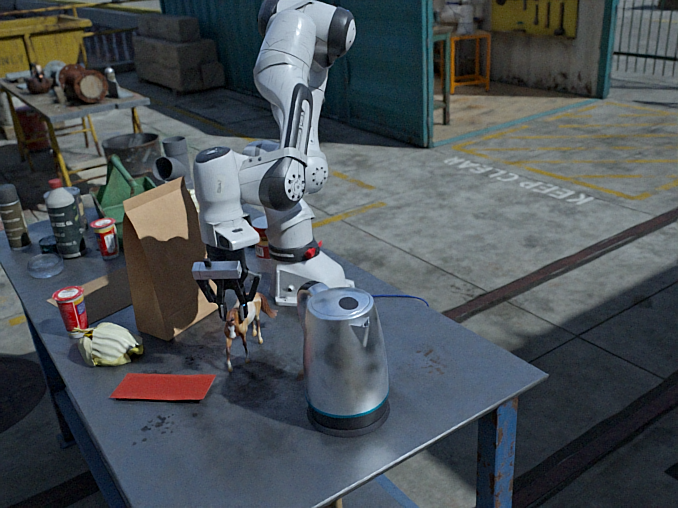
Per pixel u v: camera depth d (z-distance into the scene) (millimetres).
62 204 1936
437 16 6221
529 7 7352
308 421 1257
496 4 7718
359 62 6181
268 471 1145
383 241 4063
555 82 7397
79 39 8619
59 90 4689
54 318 1684
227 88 8821
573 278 3482
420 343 1473
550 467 2277
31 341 3262
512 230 4085
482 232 4088
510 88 7714
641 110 6450
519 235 4012
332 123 6775
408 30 5514
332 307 1149
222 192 1257
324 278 1640
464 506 2149
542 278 3503
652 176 4778
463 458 2345
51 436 2600
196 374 1421
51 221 1961
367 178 5151
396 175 5170
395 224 4290
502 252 3817
